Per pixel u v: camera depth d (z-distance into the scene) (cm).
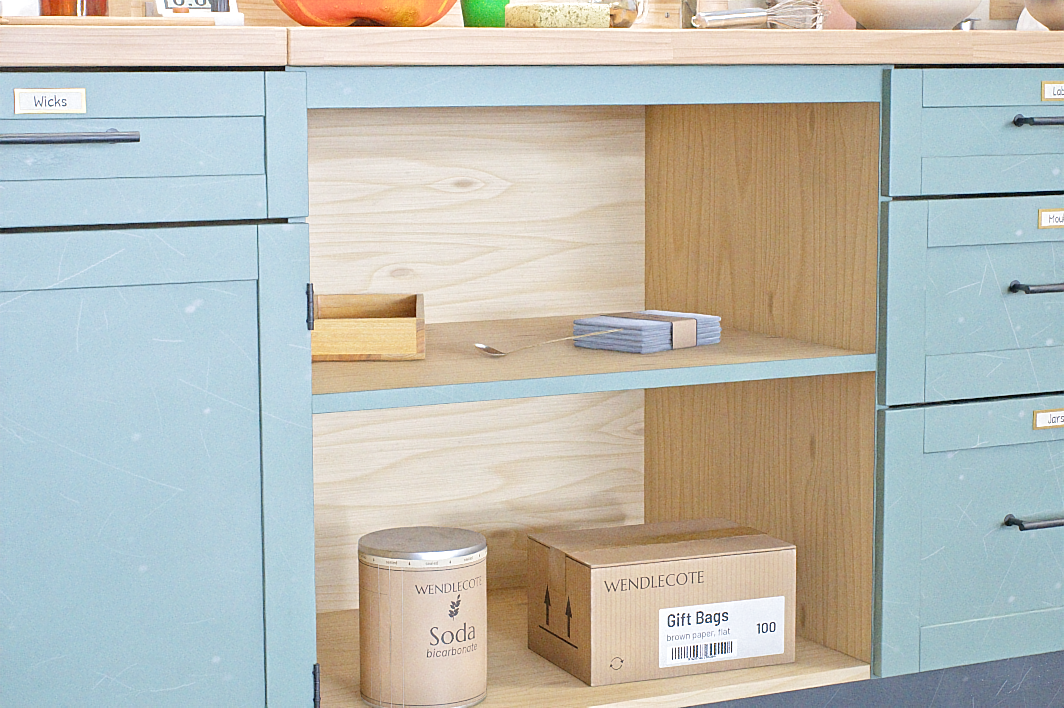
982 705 293.5
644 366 262.9
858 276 275.5
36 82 221.1
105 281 226.5
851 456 279.2
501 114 309.9
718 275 304.9
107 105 224.6
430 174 306.1
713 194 304.7
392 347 267.5
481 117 308.6
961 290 276.3
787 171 288.1
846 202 276.8
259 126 232.8
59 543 228.1
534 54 243.3
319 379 252.9
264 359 235.2
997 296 279.0
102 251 226.0
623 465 325.1
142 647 233.4
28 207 222.1
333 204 300.2
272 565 238.2
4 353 223.4
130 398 229.8
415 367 262.8
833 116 278.2
